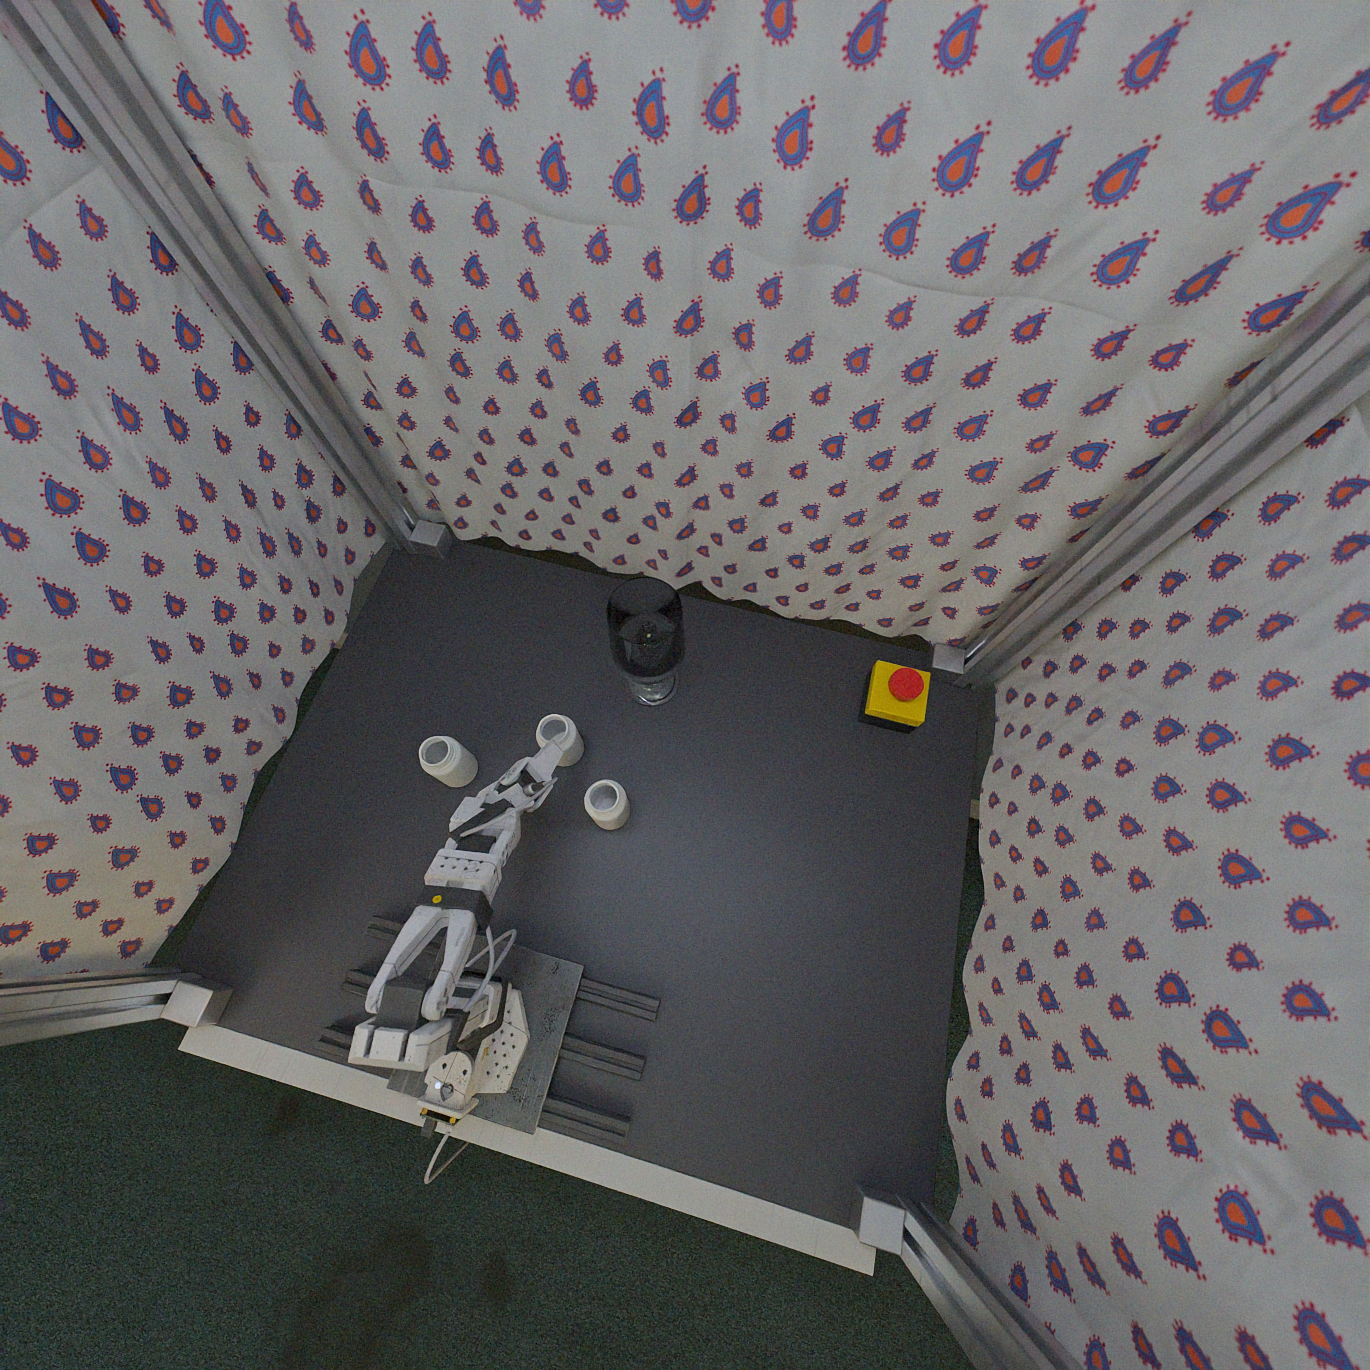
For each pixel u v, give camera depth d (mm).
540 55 366
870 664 842
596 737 799
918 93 344
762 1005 689
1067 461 537
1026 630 674
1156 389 455
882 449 562
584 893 729
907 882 738
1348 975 314
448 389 645
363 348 612
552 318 531
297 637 775
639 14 342
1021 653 717
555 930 714
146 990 623
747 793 775
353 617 1569
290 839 748
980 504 595
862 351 484
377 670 830
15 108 415
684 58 351
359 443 726
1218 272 385
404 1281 1305
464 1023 479
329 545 809
